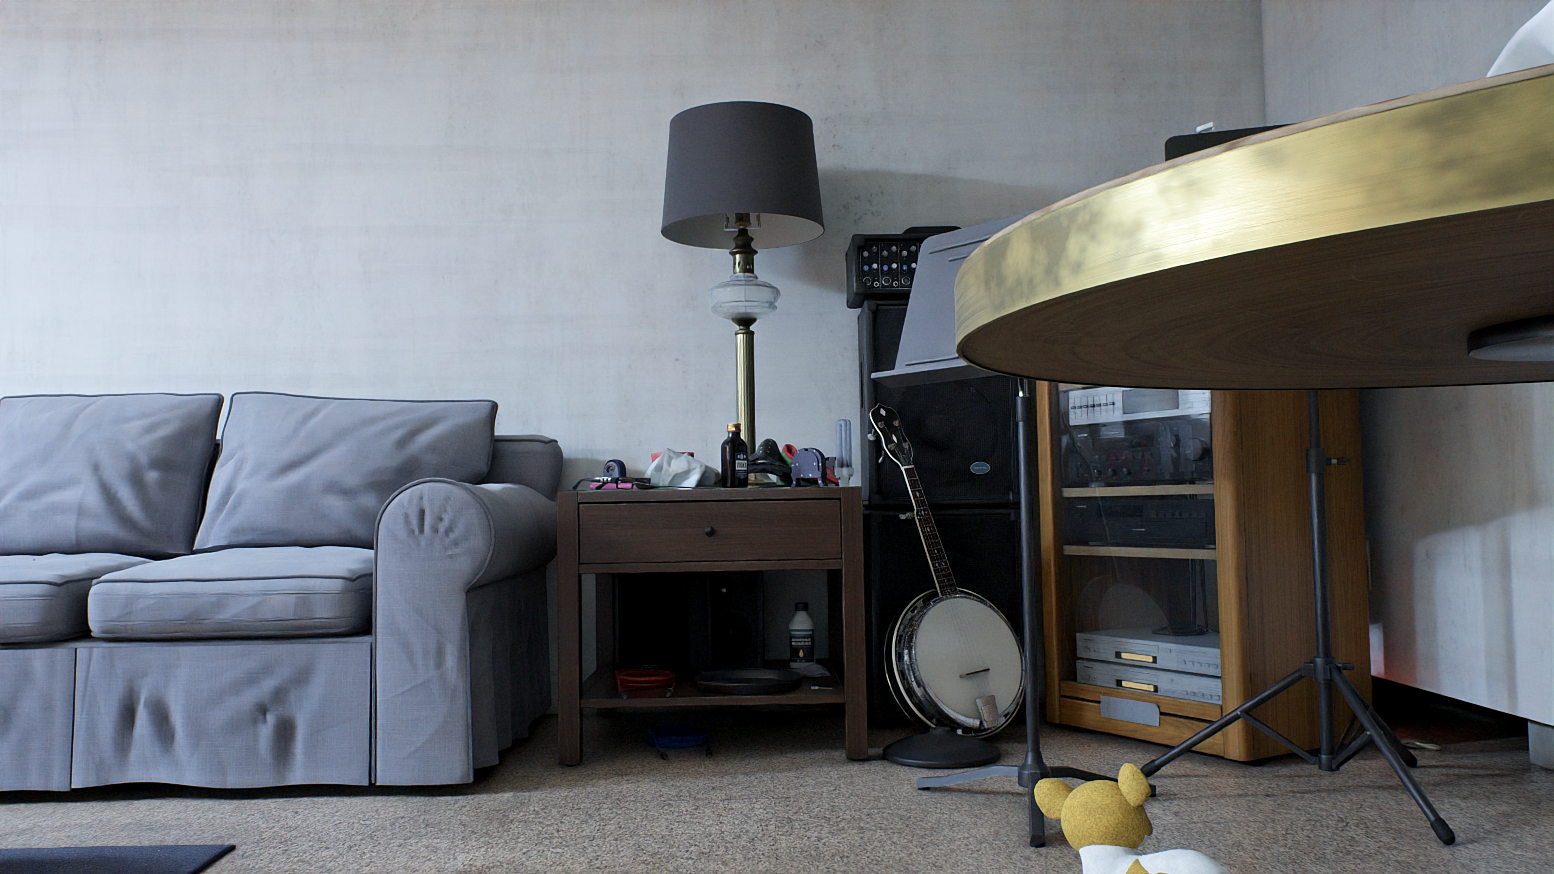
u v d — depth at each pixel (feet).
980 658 9.004
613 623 10.295
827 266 10.784
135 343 10.672
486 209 10.777
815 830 6.607
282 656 7.604
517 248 10.760
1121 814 4.859
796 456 8.647
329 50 10.843
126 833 6.796
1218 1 10.965
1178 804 7.030
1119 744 8.781
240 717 7.544
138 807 7.399
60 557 8.754
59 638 7.666
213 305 10.699
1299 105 10.223
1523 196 0.882
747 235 9.804
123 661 7.588
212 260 10.722
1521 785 7.342
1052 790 5.101
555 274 10.751
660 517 8.424
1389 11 8.751
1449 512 8.094
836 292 10.771
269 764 7.529
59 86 10.795
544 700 10.029
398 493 7.662
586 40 10.876
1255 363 1.937
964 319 1.531
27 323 10.670
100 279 10.700
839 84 10.880
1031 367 1.938
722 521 8.428
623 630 9.632
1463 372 2.141
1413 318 1.471
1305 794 7.213
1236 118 10.905
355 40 10.851
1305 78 10.103
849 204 10.818
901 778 7.818
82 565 8.136
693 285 10.760
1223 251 1.054
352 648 7.612
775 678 9.119
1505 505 7.484
